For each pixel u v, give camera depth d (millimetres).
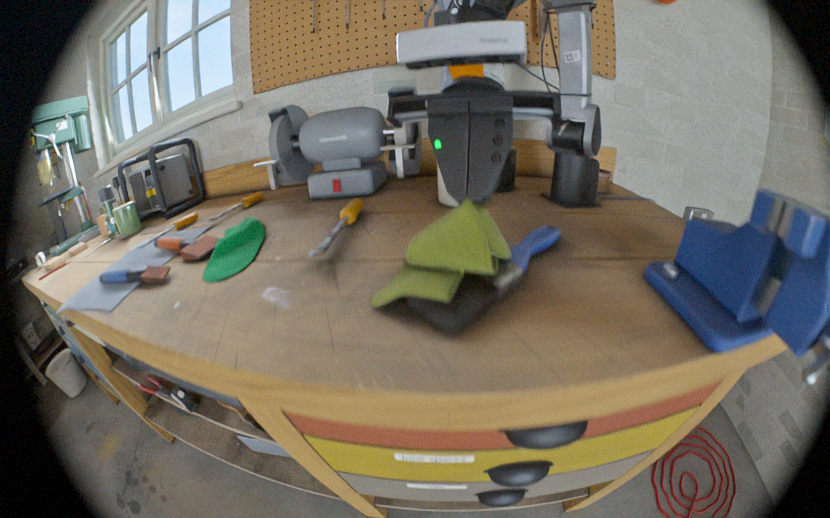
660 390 142
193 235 409
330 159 522
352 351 172
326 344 177
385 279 252
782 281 89
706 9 335
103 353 474
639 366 138
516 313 200
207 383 171
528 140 631
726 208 659
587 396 140
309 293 234
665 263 224
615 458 306
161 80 619
